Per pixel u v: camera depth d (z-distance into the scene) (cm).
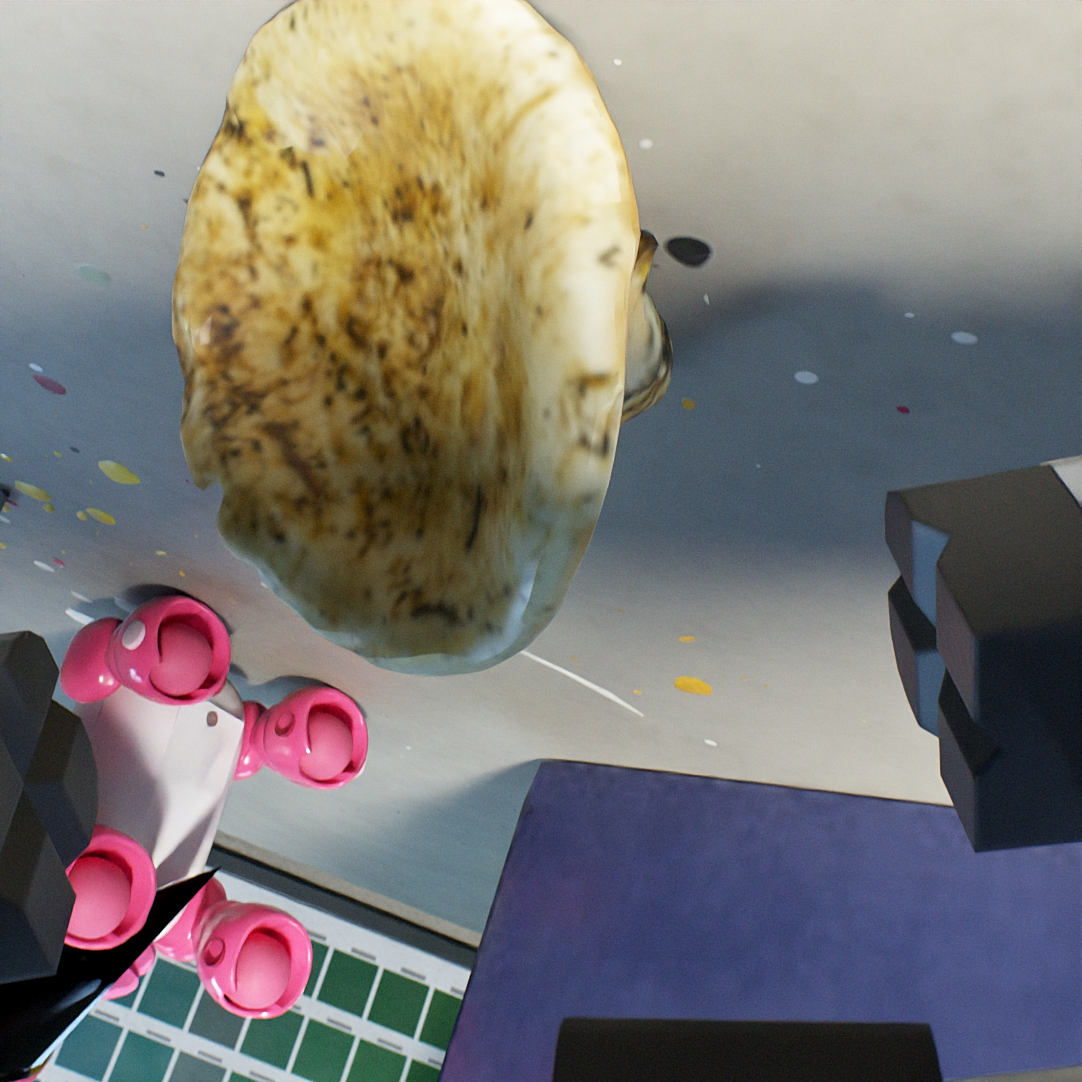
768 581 21.1
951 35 11.0
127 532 30.5
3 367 24.5
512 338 11.5
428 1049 219.2
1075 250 12.6
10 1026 32.7
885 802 28.1
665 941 29.7
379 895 230.3
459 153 12.1
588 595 24.2
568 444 10.6
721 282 14.9
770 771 29.4
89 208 18.4
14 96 16.6
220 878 225.1
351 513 13.4
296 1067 215.5
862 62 11.6
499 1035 31.1
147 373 22.5
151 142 16.4
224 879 225.1
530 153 11.1
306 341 14.3
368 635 12.9
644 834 31.5
